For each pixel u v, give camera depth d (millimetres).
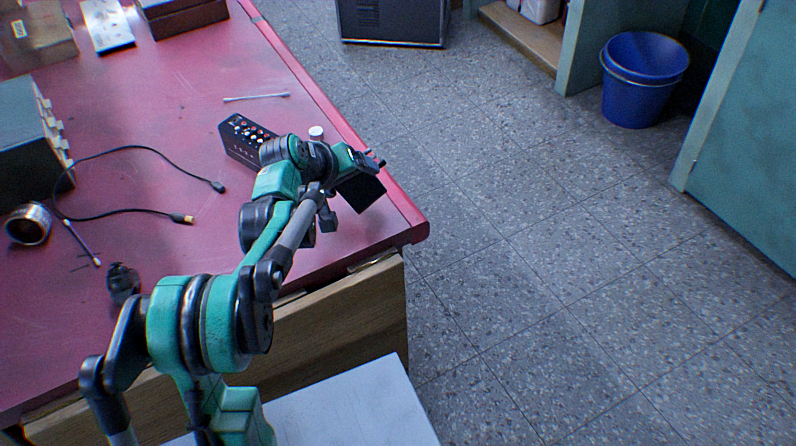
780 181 1656
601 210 2002
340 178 735
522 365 1646
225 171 956
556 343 1685
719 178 1841
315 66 2605
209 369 369
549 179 2105
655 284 1801
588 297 1781
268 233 511
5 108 913
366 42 2672
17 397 713
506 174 2129
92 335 766
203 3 1212
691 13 2401
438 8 2494
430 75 2530
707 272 1821
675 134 2233
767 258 1846
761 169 1696
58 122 1022
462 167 2161
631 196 2037
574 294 1789
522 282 1825
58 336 767
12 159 863
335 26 2811
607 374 1618
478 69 2545
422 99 2426
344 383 783
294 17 2878
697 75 2463
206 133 1019
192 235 871
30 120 891
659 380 1600
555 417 1546
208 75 1129
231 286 369
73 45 1219
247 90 1094
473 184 2103
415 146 2244
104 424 359
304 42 2732
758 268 1823
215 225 882
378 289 867
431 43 2622
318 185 543
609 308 1753
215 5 1224
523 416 1551
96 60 1179
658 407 1551
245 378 849
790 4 1440
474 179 2119
